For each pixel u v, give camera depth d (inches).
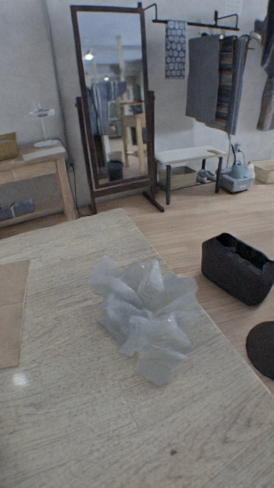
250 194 105.87
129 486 10.22
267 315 55.27
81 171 91.33
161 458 11.19
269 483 10.03
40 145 71.45
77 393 14.04
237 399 13.48
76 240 26.85
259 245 76.63
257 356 46.59
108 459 11.17
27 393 13.89
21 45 61.25
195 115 86.60
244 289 56.04
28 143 77.64
